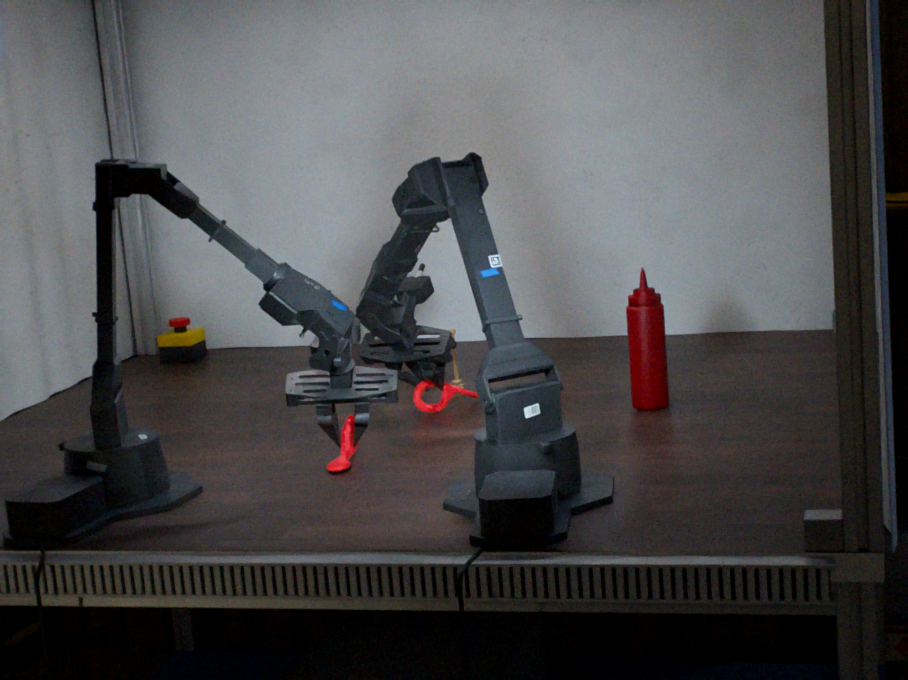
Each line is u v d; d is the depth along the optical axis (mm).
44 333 2839
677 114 2851
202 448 2376
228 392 2752
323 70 2997
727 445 2155
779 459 2067
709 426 2261
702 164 2860
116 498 2073
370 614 2568
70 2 2960
